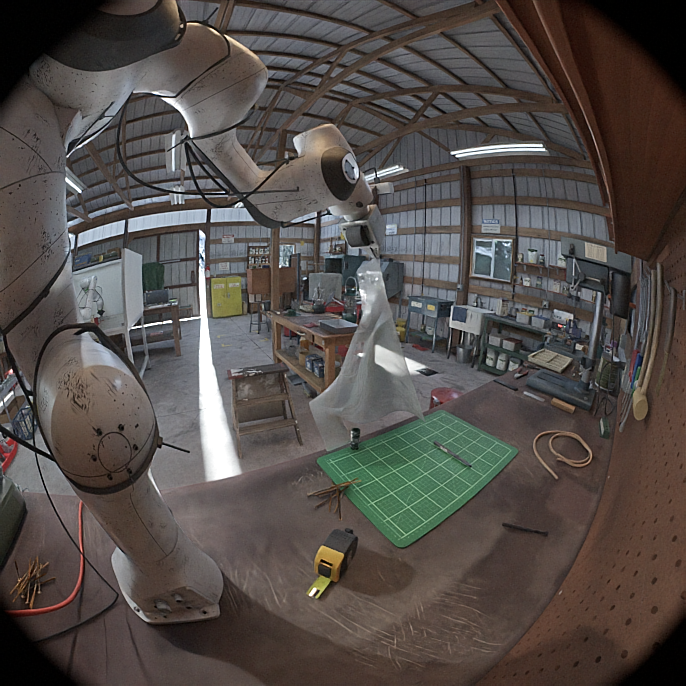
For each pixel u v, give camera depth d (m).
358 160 5.855
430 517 0.429
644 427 0.224
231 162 0.276
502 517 0.403
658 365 0.217
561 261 2.647
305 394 2.956
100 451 0.090
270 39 1.006
